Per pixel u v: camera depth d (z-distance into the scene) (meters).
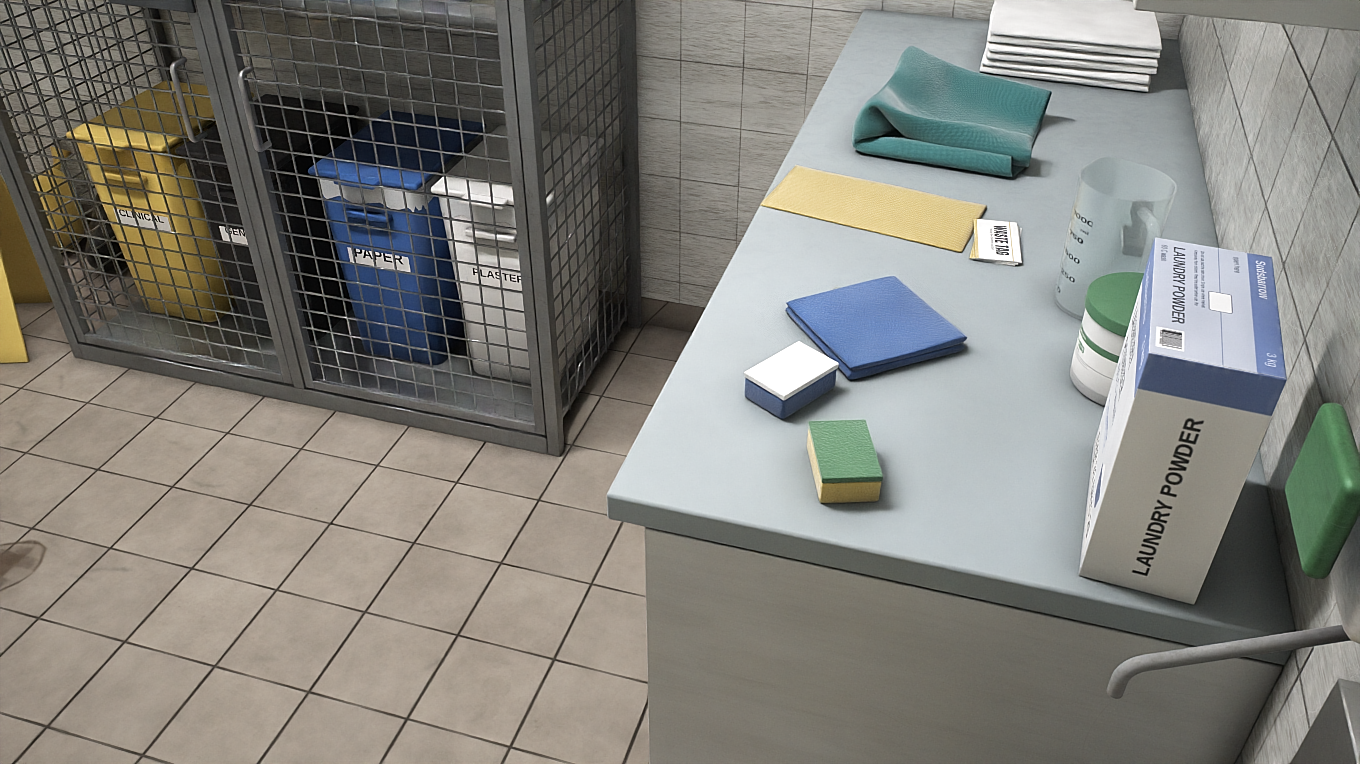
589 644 2.083
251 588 2.191
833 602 1.076
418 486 2.443
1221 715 1.013
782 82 2.484
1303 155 1.183
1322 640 0.651
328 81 2.838
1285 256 1.182
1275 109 1.335
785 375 1.189
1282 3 0.685
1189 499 0.912
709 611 1.137
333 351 2.781
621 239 2.854
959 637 1.054
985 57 2.019
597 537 2.317
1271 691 0.982
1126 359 1.008
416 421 2.598
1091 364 1.194
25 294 3.021
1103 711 1.054
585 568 2.243
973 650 1.058
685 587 1.127
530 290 2.275
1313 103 1.181
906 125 1.687
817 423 1.121
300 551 2.276
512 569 2.239
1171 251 0.981
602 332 2.862
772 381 1.180
